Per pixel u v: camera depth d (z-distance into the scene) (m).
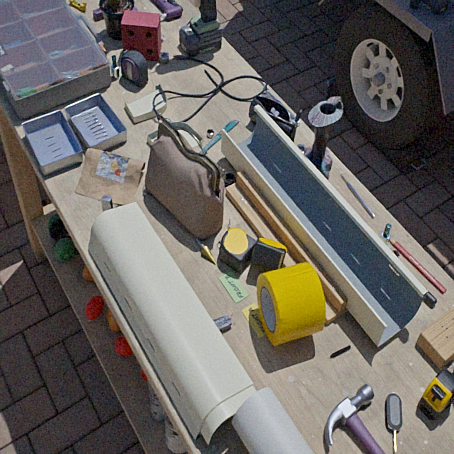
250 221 1.400
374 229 1.424
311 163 1.389
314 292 1.152
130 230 1.277
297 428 1.120
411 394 1.175
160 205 1.429
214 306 1.269
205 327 1.153
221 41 1.806
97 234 1.284
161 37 1.816
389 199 2.727
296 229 1.329
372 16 2.607
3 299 2.292
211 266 1.331
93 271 1.307
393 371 1.203
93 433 2.005
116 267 1.236
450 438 1.126
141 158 1.520
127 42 1.725
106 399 2.077
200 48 1.778
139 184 1.466
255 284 1.309
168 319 1.146
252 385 1.094
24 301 2.292
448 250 2.569
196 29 1.757
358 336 1.246
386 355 1.224
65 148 1.519
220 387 1.072
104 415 2.043
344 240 1.360
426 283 1.339
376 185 2.775
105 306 2.040
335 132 2.979
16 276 2.358
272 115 1.544
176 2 1.922
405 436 1.123
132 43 1.726
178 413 1.124
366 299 1.281
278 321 1.139
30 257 2.415
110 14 1.737
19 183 2.108
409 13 2.385
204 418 1.053
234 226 1.404
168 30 1.861
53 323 2.242
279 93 3.136
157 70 1.738
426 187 2.788
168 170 1.338
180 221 1.380
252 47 3.366
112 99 1.650
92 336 1.969
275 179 1.479
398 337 1.251
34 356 2.163
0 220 2.522
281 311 1.130
